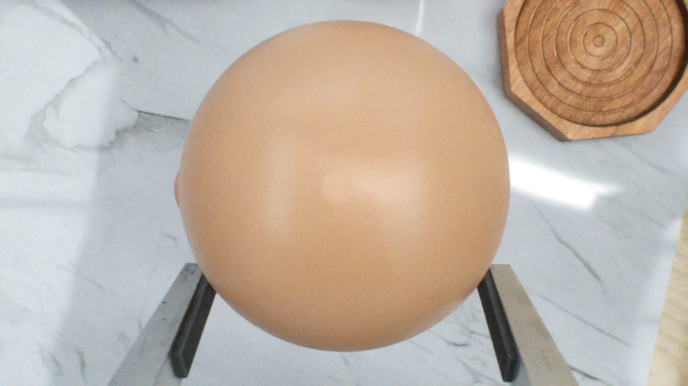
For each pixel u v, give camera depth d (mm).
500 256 274
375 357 278
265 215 94
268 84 99
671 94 255
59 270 283
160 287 281
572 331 274
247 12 276
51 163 282
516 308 122
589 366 274
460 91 105
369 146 92
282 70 100
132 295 282
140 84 279
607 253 272
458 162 97
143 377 106
